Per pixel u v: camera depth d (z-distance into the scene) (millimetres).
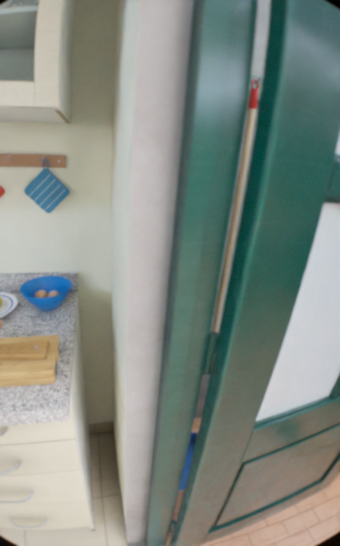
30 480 685
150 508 727
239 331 440
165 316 489
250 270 395
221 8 278
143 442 628
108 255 998
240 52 315
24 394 545
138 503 758
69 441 650
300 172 356
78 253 967
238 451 616
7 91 478
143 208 403
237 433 576
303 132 333
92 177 877
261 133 338
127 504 746
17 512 749
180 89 349
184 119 359
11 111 552
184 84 348
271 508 946
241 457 636
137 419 588
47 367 576
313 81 308
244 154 890
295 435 690
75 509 800
